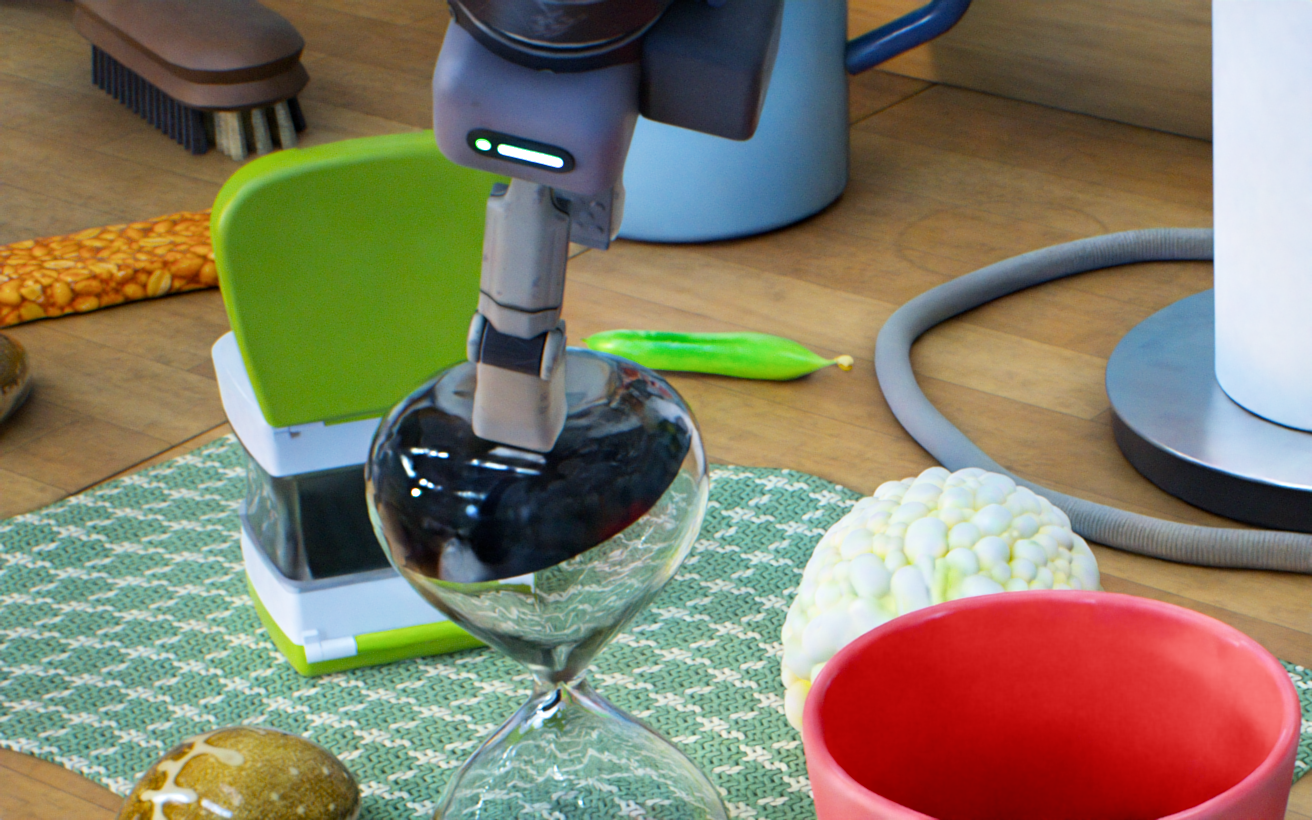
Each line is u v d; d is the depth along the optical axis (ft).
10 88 4.736
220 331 4.010
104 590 3.468
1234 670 2.638
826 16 4.111
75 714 3.255
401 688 3.274
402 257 3.072
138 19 4.513
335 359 3.103
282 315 3.067
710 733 3.181
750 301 4.025
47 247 4.118
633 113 2.103
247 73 4.410
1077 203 4.240
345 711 3.233
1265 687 2.599
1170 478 3.536
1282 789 2.511
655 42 2.061
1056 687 2.722
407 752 3.167
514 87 2.052
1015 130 4.456
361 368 3.115
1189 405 3.595
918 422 3.663
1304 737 3.132
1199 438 3.528
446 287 3.099
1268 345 3.514
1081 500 3.480
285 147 4.501
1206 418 3.567
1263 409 3.554
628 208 4.146
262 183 3.000
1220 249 3.548
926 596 2.874
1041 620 2.703
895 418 3.743
